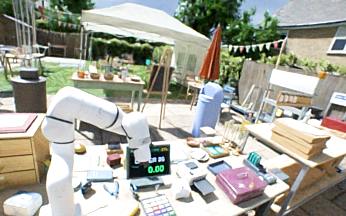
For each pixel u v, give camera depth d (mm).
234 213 761
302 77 2583
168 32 5413
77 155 979
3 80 4344
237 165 1176
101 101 469
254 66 5987
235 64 7134
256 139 3517
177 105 4976
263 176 1036
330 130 1916
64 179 479
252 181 899
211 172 1053
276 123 1372
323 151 1335
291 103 1782
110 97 4612
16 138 628
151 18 5766
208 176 1016
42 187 707
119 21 4674
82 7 17894
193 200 812
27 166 673
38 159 713
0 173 642
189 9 11562
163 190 849
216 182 955
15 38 9326
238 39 9256
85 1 19166
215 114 3000
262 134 1499
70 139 569
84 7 18035
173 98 5638
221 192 893
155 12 6214
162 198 772
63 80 5517
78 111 423
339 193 2144
